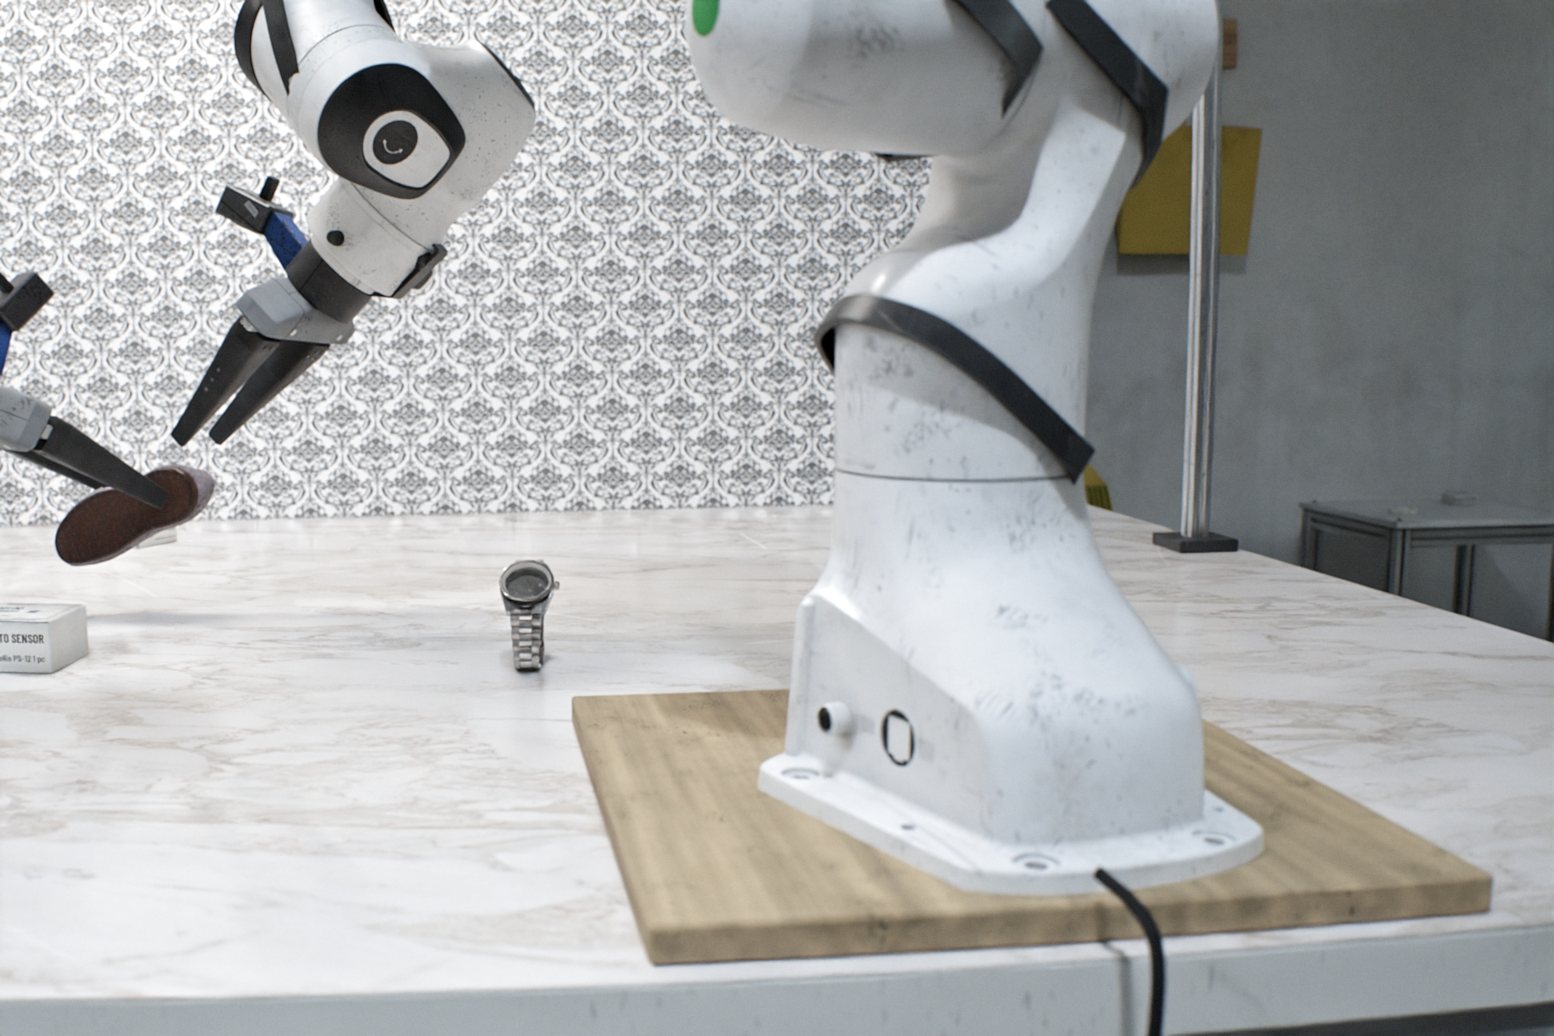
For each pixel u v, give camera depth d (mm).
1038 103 604
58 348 1718
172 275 1710
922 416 613
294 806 704
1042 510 613
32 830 673
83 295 1710
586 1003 507
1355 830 581
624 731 764
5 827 678
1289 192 2708
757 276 1732
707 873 564
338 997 504
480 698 901
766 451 1762
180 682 955
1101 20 591
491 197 1709
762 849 588
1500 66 2690
